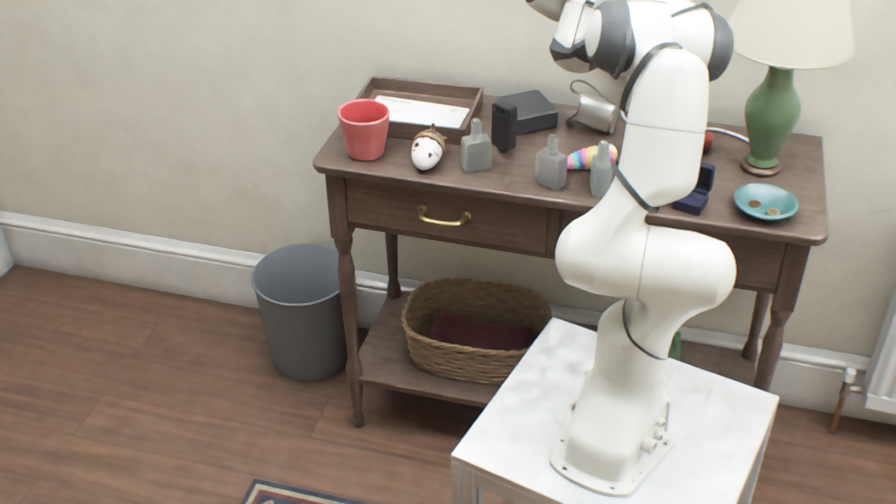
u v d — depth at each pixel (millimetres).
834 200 2231
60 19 2520
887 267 2294
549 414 1639
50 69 2625
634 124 1399
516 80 2272
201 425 2538
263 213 2718
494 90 2302
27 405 2598
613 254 1375
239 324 2856
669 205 1907
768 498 2340
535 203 1940
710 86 2153
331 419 2552
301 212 2679
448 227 2064
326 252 2676
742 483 1520
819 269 2346
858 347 2446
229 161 2643
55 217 2951
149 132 2659
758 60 1776
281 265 2685
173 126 2625
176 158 2687
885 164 2149
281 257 2673
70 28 2528
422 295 2524
